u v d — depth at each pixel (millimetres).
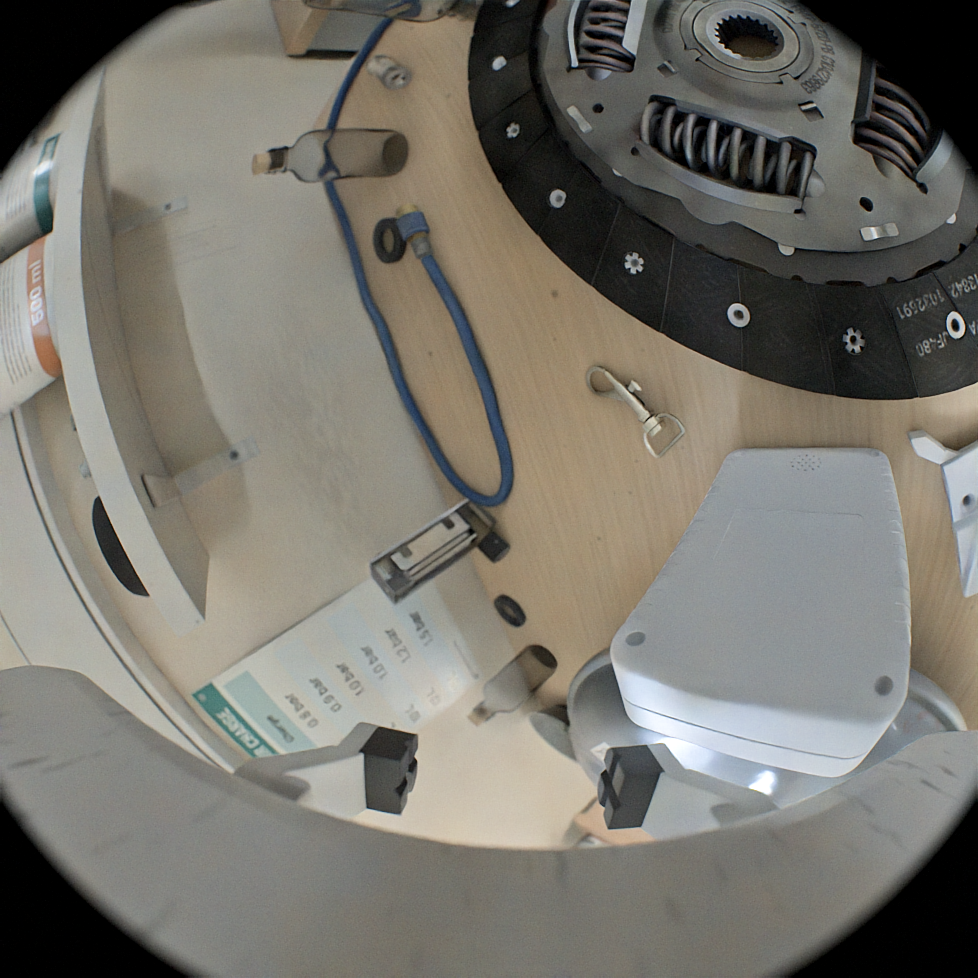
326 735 283
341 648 300
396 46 128
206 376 232
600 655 215
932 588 85
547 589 312
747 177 83
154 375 204
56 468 151
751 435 142
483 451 286
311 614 286
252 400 258
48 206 58
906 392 71
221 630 239
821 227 67
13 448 104
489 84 112
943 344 52
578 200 129
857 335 80
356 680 307
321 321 289
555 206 139
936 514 79
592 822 518
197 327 222
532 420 237
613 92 83
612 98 85
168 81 114
